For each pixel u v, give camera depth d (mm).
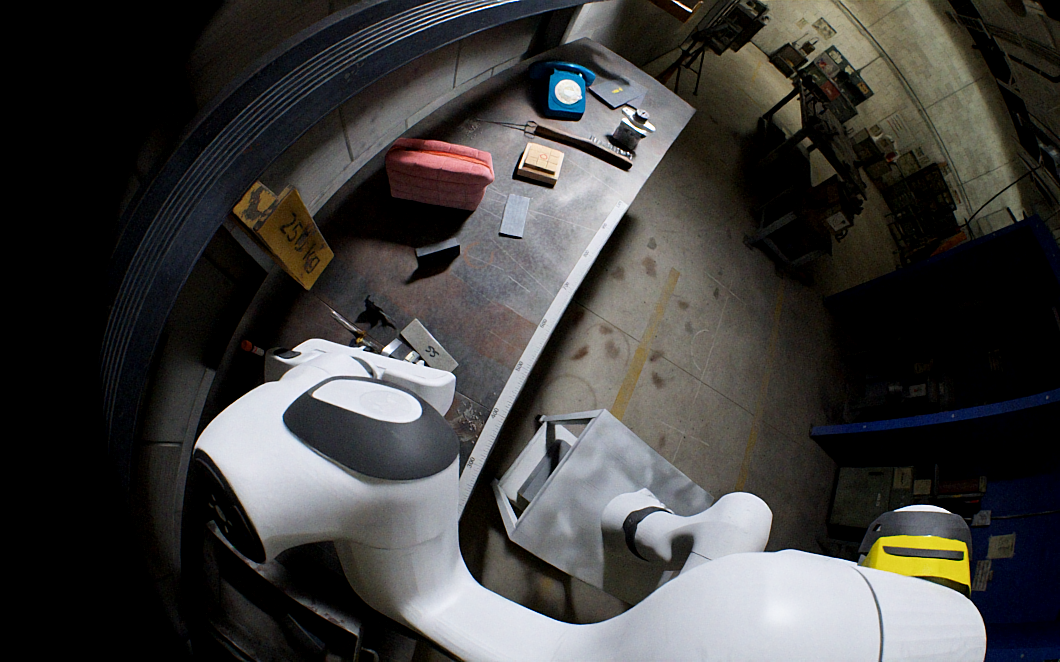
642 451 776
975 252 1635
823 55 5018
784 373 2376
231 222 187
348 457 106
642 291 1852
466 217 574
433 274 521
